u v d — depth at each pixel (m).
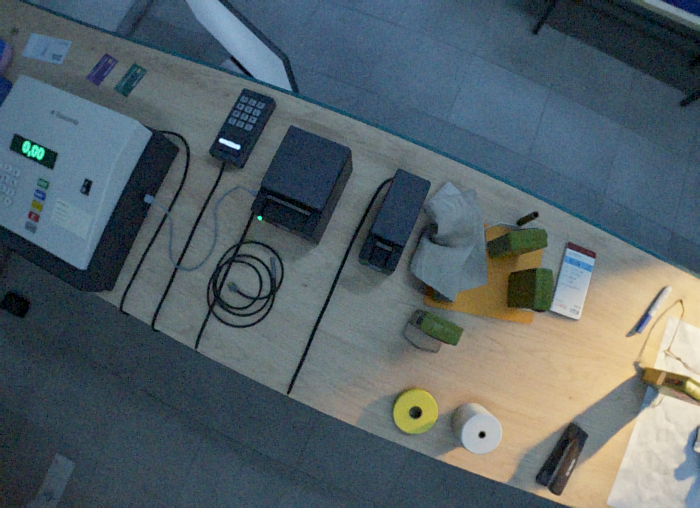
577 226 0.779
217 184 0.787
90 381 1.615
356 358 0.744
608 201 1.733
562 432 0.721
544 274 0.631
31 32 0.849
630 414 0.725
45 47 0.842
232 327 0.751
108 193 0.647
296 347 0.746
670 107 1.806
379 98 1.797
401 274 0.765
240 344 0.747
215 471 1.566
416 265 0.734
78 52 0.840
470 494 1.554
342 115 0.811
